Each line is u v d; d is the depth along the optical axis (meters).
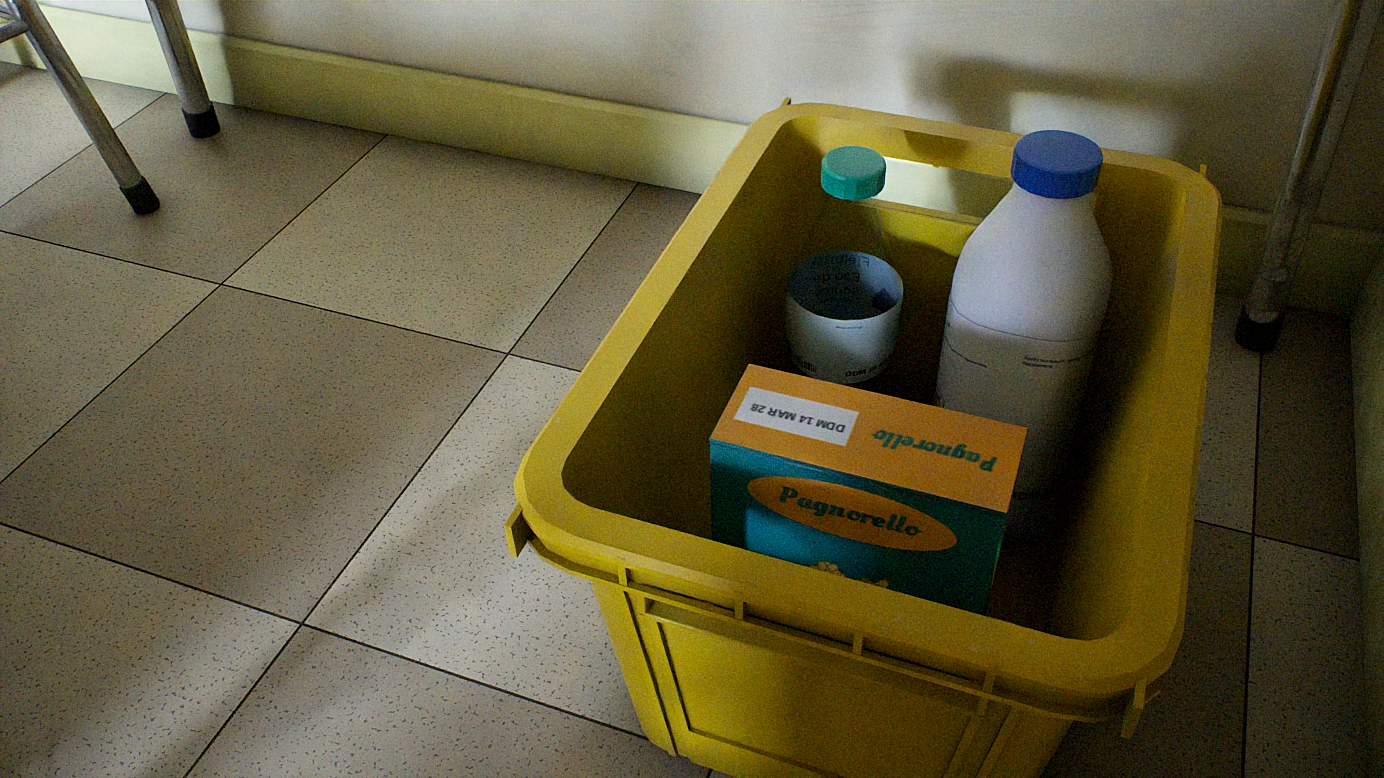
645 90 0.948
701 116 0.943
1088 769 0.588
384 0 0.984
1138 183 0.635
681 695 0.545
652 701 0.556
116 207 0.991
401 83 1.025
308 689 0.634
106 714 0.625
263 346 0.850
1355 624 0.649
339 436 0.779
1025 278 0.569
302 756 0.604
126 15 1.104
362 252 0.935
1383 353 0.735
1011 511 0.663
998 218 0.577
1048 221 0.559
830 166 0.594
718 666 0.511
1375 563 0.651
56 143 1.073
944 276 0.711
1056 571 0.660
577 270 0.910
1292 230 0.751
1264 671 0.628
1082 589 0.539
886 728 0.497
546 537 0.453
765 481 0.498
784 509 0.505
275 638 0.659
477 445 0.770
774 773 0.564
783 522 0.511
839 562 0.515
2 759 0.606
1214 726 0.605
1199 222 0.593
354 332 0.860
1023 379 0.598
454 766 0.598
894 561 0.501
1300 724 0.604
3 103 1.132
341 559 0.700
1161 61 0.785
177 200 0.997
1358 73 0.676
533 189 0.997
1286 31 0.745
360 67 1.031
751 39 0.884
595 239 0.941
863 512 0.488
